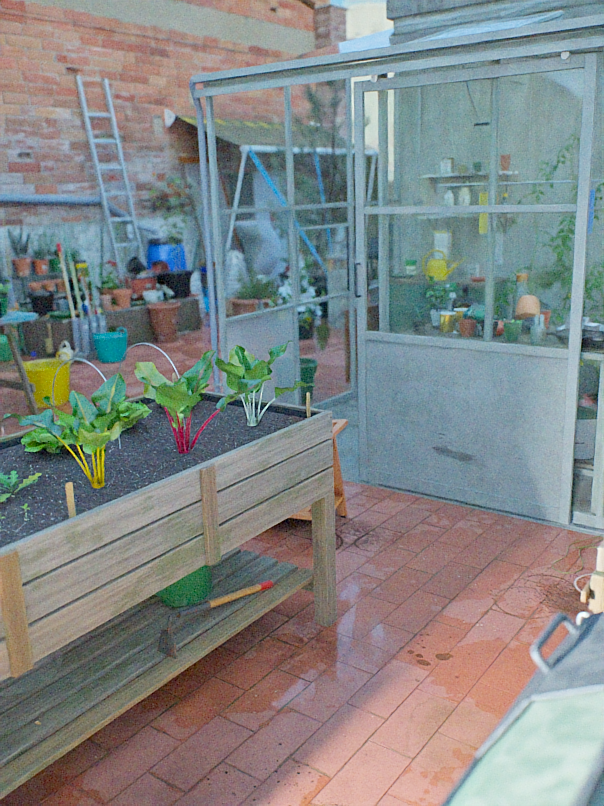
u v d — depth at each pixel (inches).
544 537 137.99
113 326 317.49
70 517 75.07
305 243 373.29
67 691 87.18
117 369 282.01
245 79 161.79
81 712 84.24
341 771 84.27
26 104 323.50
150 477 86.18
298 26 458.26
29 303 335.49
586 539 136.41
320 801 80.25
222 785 82.84
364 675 100.70
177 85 388.68
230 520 91.02
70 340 301.31
